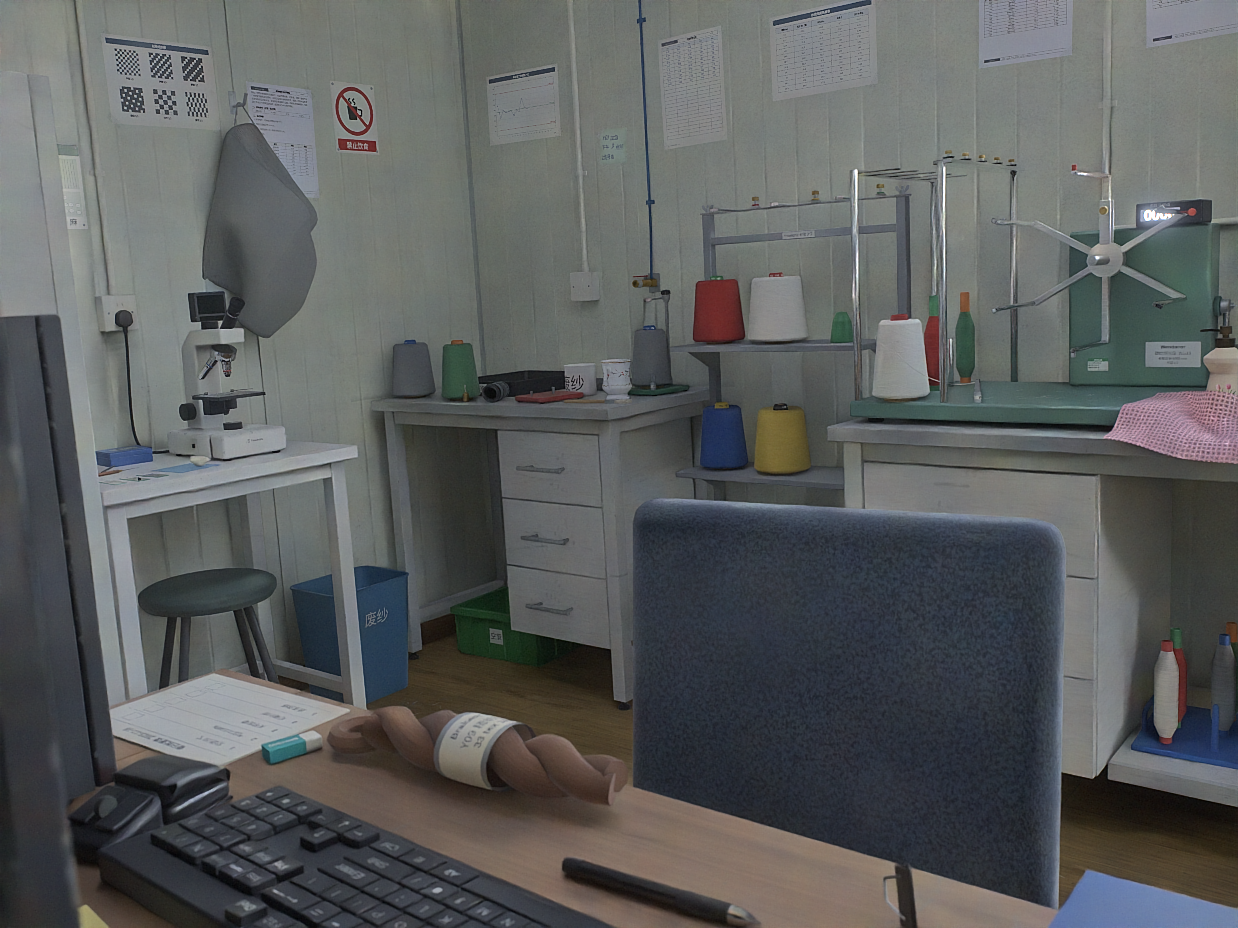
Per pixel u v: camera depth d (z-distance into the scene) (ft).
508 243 11.965
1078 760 6.906
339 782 2.819
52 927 0.834
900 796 3.226
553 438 9.821
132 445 9.338
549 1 11.154
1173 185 8.007
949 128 8.920
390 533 11.537
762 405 10.347
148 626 9.526
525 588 10.305
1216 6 7.679
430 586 12.002
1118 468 6.516
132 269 9.266
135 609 7.825
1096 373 7.649
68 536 2.702
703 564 3.502
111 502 7.551
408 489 11.264
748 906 2.167
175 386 9.611
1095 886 1.909
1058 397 7.175
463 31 11.908
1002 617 3.059
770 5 9.705
